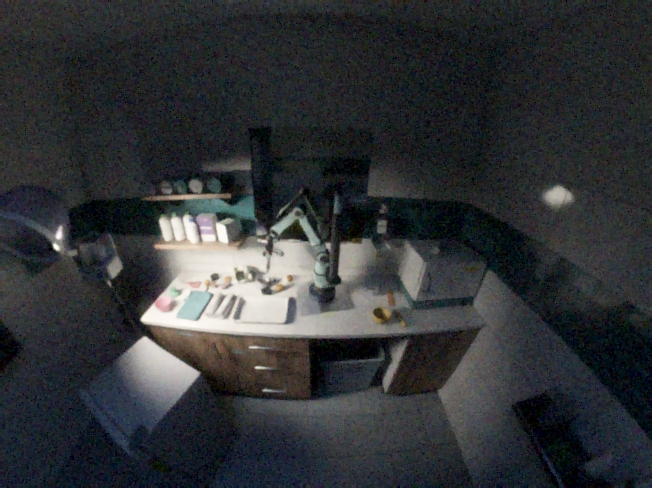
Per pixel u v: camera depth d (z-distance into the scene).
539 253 0.822
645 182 0.364
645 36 0.240
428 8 0.791
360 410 1.482
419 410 1.455
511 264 1.000
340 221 1.060
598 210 0.539
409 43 0.959
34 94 0.691
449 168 1.285
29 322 0.772
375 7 0.844
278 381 1.363
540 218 0.816
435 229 1.479
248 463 1.087
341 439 1.280
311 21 0.905
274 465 1.097
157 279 1.614
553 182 0.733
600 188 0.524
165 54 0.918
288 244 1.500
